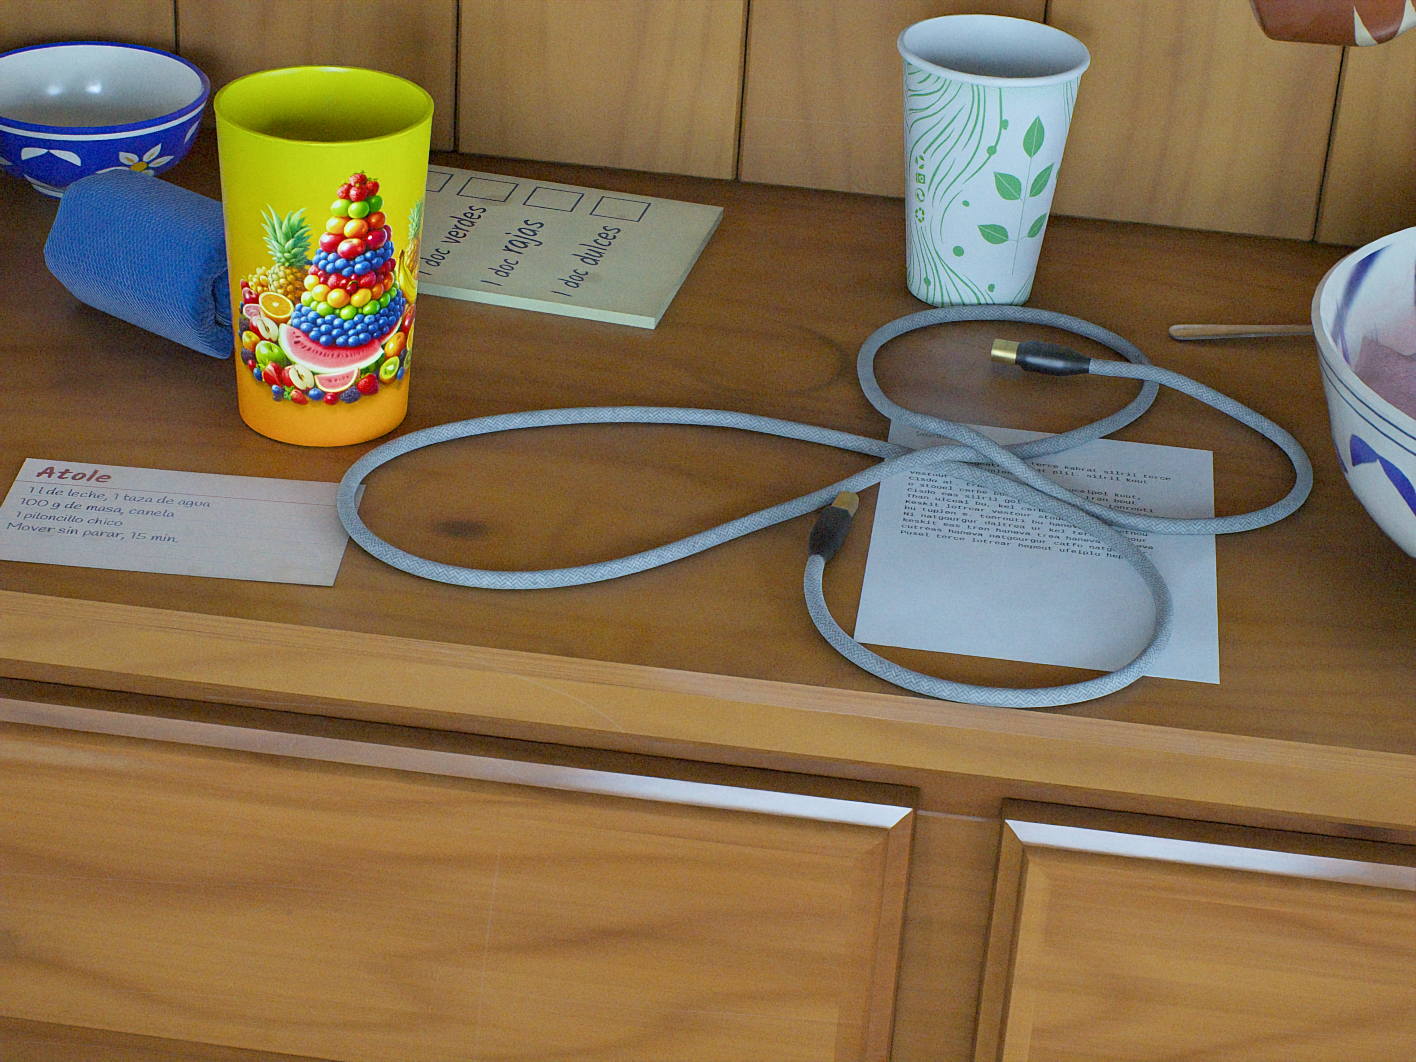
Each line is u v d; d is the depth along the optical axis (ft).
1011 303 4.381
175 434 3.915
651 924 3.728
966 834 3.696
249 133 3.702
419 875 3.738
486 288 4.314
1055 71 4.361
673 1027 3.795
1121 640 3.602
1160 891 3.615
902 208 4.694
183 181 4.625
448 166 4.734
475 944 3.775
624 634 3.551
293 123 3.927
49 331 4.153
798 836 3.643
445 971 3.800
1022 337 4.316
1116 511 3.835
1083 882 3.623
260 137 3.696
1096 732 3.446
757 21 4.615
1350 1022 3.667
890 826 3.641
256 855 3.755
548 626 3.556
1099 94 4.600
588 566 3.640
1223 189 4.644
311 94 3.919
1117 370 4.171
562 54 4.677
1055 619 3.636
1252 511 3.904
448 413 4.010
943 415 4.089
